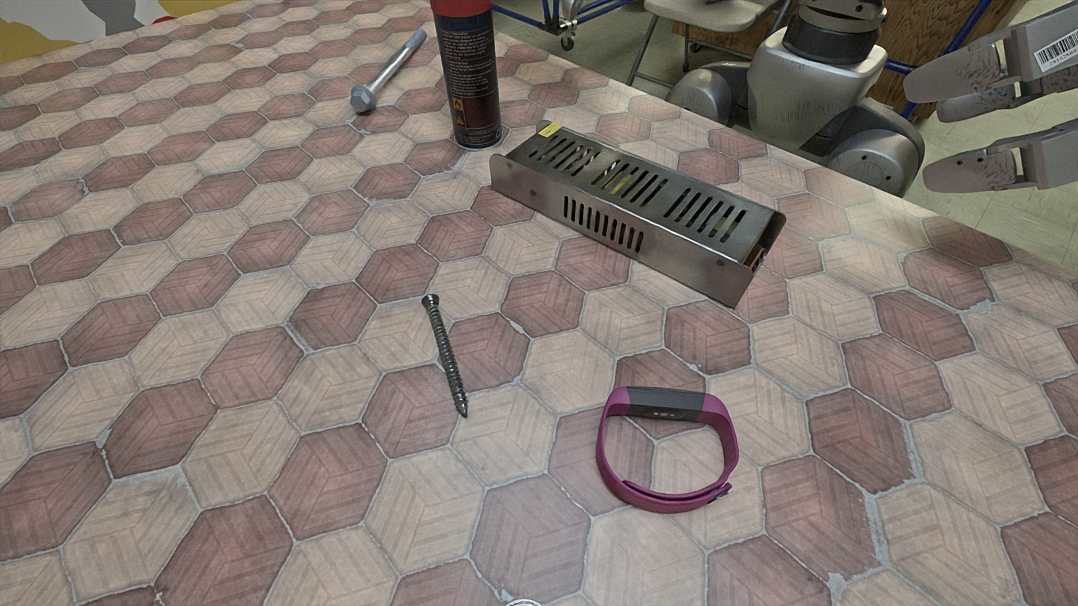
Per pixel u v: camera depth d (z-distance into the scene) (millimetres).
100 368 248
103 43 527
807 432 222
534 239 311
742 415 228
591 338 258
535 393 236
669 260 277
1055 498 202
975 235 309
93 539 194
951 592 180
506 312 271
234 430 225
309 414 230
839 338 257
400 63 467
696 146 381
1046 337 256
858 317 266
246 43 523
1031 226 1424
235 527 197
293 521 198
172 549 192
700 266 264
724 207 276
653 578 183
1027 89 274
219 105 432
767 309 270
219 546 192
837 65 487
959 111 284
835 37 473
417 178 356
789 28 522
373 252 304
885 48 1586
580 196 289
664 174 298
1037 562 186
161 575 186
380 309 273
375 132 399
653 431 223
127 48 517
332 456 216
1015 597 178
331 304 276
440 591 181
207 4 590
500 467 212
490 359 250
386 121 411
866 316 266
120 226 323
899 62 1451
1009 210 1474
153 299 279
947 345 253
